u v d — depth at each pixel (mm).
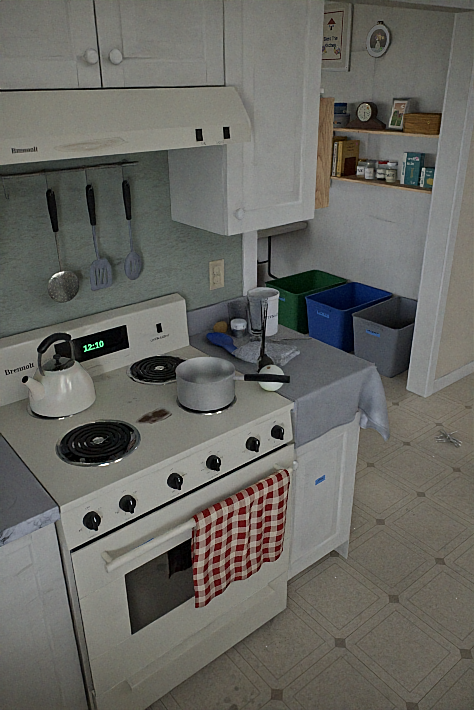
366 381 2017
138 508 1523
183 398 1745
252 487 1691
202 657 1913
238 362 2045
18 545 1378
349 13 3970
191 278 2199
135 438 1623
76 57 1369
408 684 1920
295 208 1974
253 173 1814
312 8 1749
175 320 2118
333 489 2185
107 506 1463
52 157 1291
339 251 4659
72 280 1897
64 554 1462
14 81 1303
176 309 2109
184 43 1531
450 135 3040
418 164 3774
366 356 3963
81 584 1469
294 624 2137
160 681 1813
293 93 1810
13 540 1317
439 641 2065
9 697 1516
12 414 1745
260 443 1756
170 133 1454
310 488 2085
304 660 2004
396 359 3817
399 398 3633
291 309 4415
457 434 3259
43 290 1846
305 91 1839
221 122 1541
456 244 3300
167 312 2087
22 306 1820
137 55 1468
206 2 1529
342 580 2322
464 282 3497
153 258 2064
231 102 1577
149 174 1947
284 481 1756
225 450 1674
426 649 2037
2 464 1517
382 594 2256
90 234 1884
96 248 1848
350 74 4124
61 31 1336
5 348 1755
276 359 1994
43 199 1752
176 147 1478
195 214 1933
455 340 3663
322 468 2092
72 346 1781
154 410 1755
